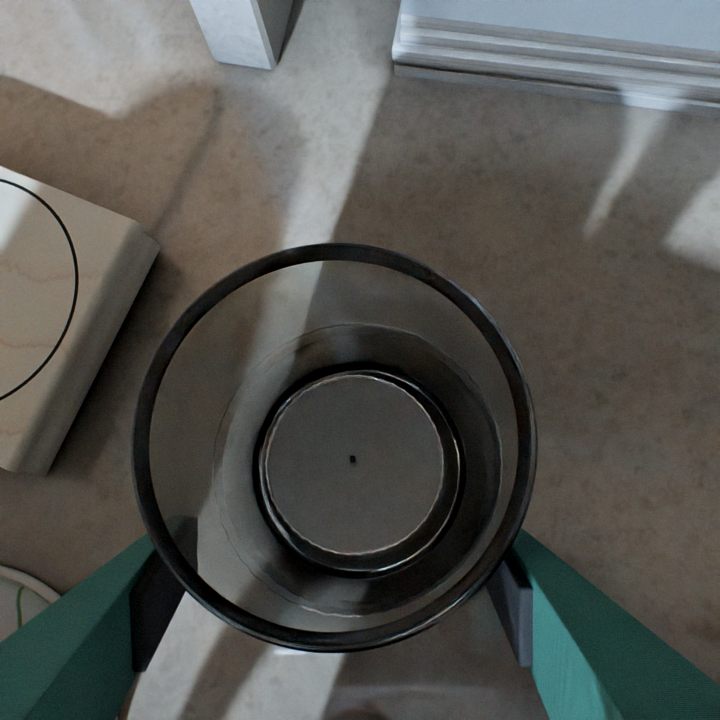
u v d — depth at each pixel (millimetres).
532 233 206
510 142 212
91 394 206
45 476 202
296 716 185
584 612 103
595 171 208
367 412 177
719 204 203
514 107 214
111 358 207
